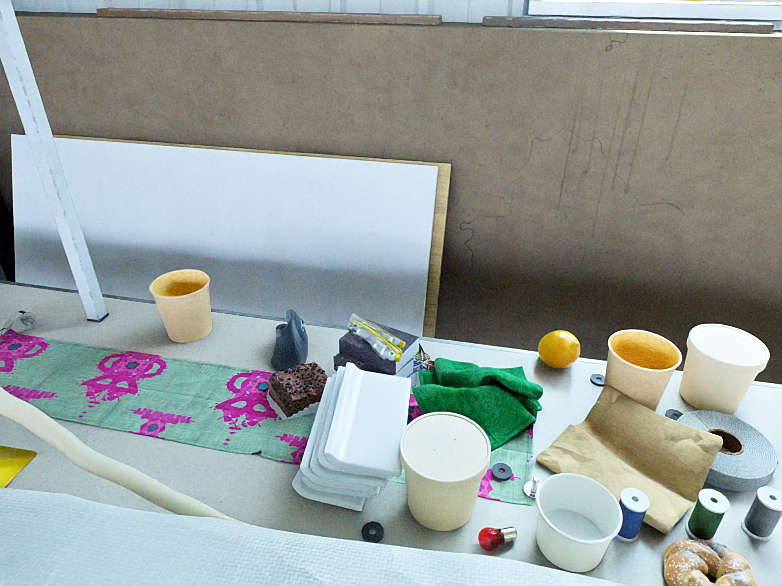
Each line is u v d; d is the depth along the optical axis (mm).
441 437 618
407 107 1325
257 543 403
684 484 672
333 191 1405
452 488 571
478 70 1249
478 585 375
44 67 1486
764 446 709
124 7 1498
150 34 1376
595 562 581
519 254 1451
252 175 1444
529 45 1200
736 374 748
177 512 604
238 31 1324
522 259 1456
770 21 1199
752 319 1398
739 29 1138
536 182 1346
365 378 720
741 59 1127
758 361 746
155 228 1524
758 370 744
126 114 1502
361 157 1396
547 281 1472
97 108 1513
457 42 1229
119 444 738
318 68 1326
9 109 1577
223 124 1453
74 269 940
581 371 879
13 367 876
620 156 1273
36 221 1599
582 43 1176
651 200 1307
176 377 858
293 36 1301
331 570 384
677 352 764
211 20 1331
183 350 921
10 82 786
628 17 1253
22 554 390
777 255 1306
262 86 1379
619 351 820
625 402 751
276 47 1323
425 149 1367
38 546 396
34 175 1578
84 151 1534
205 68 1388
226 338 952
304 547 401
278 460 715
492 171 1357
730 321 1414
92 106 1513
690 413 762
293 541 407
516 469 704
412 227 1377
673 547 587
